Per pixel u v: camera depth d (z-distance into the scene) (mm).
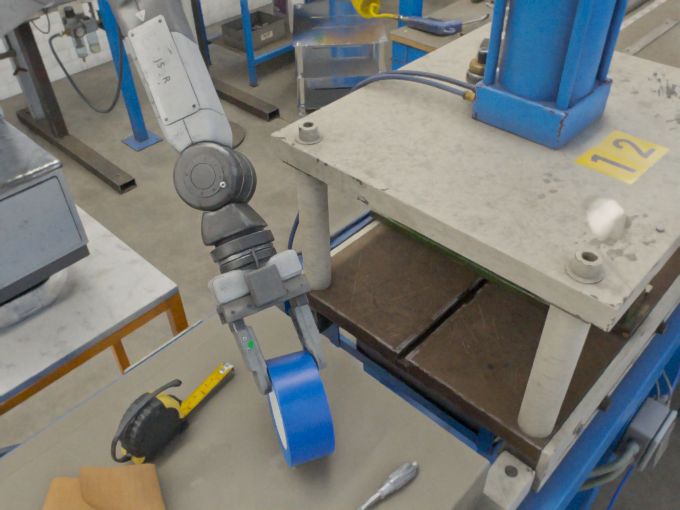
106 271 1084
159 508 621
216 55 3804
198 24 3246
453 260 973
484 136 774
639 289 585
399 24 1759
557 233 626
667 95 843
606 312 554
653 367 932
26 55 2692
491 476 741
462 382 798
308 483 668
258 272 617
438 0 4443
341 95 3238
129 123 3178
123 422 650
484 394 783
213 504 653
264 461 689
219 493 662
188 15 2624
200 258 2358
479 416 777
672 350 1005
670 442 1714
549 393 675
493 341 849
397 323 879
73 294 1042
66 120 3220
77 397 1882
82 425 731
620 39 1471
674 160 722
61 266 1007
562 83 700
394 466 680
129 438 658
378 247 1007
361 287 937
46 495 665
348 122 810
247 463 688
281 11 3721
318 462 687
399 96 862
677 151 736
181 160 631
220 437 714
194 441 711
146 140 3027
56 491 648
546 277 584
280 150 794
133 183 2737
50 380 944
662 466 1660
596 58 715
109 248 1132
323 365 661
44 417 1830
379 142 770
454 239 647
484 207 662
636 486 1619
